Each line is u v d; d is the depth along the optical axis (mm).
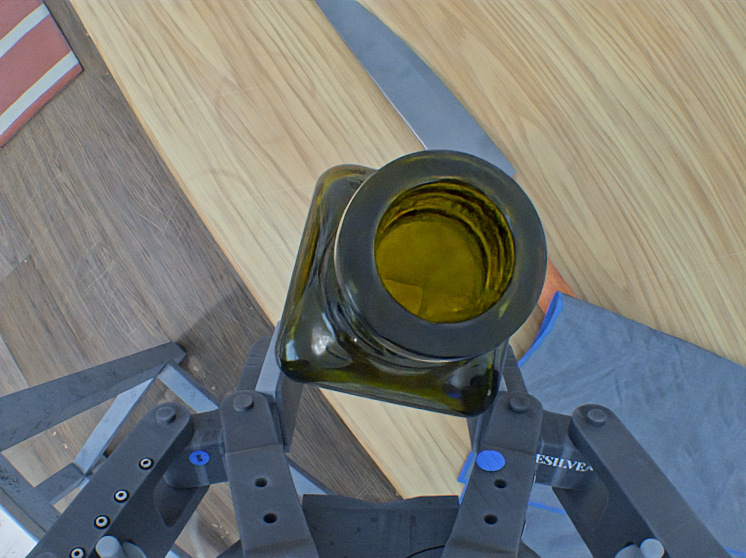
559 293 292
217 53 315
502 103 324
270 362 137
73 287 1028
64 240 1028
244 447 107
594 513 109
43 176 1025
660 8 331
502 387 127
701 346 330
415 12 321
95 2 310
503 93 324
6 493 337
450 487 321
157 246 1039
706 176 332
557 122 326
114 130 1034
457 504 95
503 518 84
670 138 330
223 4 315
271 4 317
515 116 324
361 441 319
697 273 330
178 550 917
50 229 1026
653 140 329
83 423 1027
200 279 1043
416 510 94
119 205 1035
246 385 135
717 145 332
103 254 1032
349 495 1055
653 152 329
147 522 97
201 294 1043
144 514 96
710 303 331
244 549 78
